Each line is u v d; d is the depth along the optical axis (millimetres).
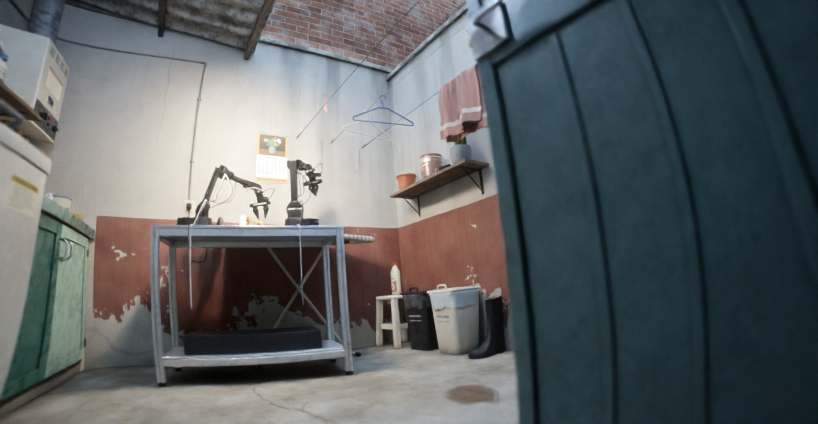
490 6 731
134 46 2204
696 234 453
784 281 344
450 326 2256
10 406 1097
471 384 1496
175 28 2362
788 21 349
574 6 630
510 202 759
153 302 1509
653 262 515
